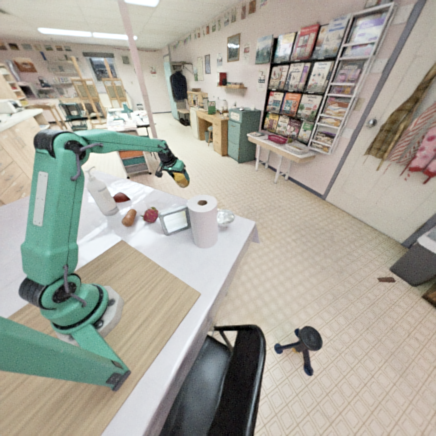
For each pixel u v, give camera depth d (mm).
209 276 675
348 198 2076
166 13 3148
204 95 4501
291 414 865
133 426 385
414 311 1248
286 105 2405
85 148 367
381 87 1524
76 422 381
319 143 2151
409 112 1398
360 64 1591
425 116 1336
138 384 437
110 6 2842
